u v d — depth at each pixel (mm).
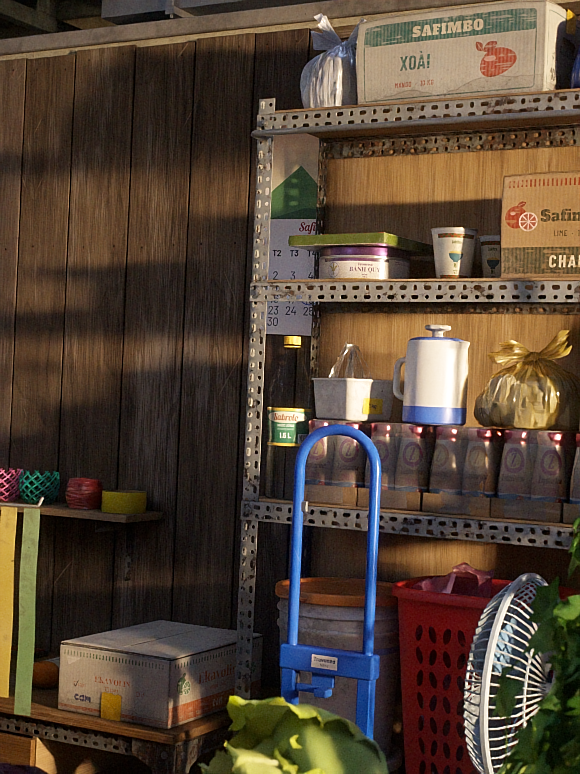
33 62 3427
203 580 3145
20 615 1716
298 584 2390
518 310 2790
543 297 2762
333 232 2999
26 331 3415
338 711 2677
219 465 3132
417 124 2514
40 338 3393
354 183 2978
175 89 3218
